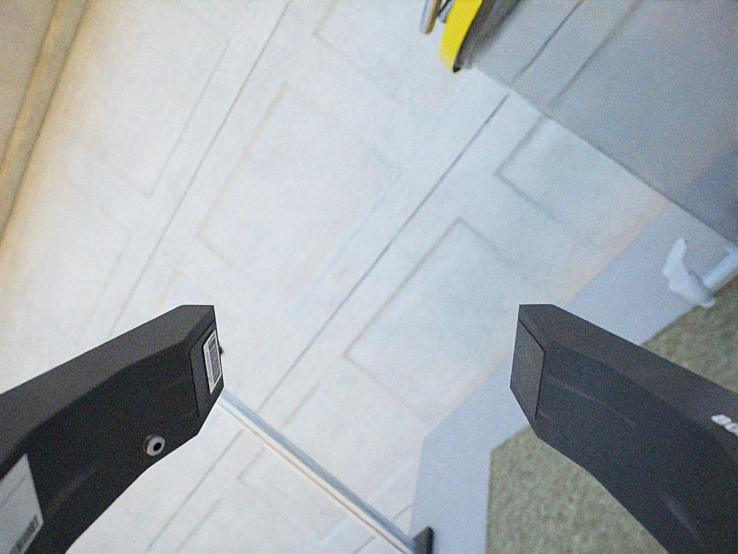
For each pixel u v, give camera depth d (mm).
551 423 94
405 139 979
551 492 456
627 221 912
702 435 63
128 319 1321
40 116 1185
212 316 110
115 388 80
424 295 1066
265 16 985
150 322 101
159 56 1073
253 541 1440
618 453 80
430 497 687
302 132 1035
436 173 981
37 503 65
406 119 967
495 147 937
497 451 602
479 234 997
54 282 1357
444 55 389
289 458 595
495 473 570
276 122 1051
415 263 1049
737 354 372
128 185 1193
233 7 997
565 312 104
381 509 1271
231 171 1107
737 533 55
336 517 1329
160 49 1068
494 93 909
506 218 970
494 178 954
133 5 1054
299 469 592
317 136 1029
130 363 83
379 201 1032
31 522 63
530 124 908
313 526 1358
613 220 918
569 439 91
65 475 71
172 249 1213
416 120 963
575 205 929
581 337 92
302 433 1269
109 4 1076
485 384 804
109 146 1177
